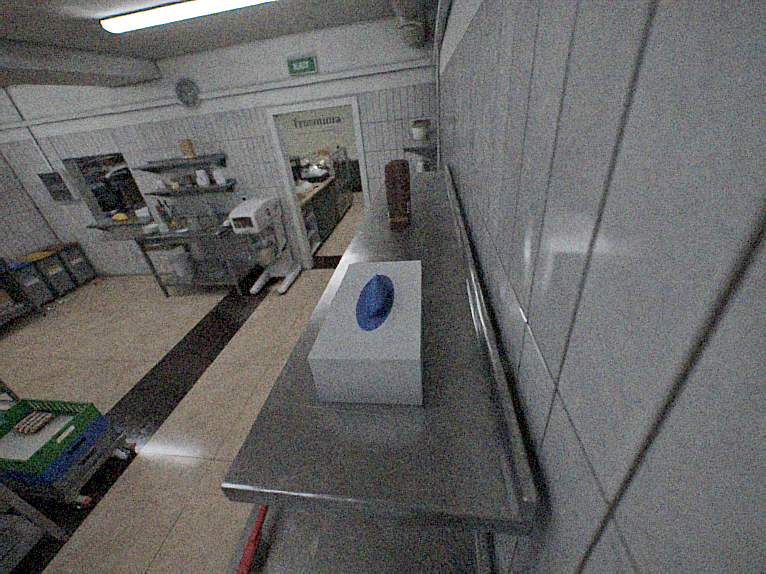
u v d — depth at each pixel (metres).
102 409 2.713
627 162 0.134
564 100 0.195
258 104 3.589
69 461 1.922
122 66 3.140
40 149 4.275
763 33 0.079
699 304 0.099
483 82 0.480
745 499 0.086
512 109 0.317
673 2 0.107
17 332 4.030
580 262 0.179
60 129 4.106
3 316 3.986
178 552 1.731
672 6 0.107
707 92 0.095
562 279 0.204
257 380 2.799
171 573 1.653
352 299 0.418
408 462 0.291
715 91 0.092
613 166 0.146
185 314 3.936
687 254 0.104
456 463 0.285
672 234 0.110
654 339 0.120
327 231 5.543
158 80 3.618
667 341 0.113
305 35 3.189
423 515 0.262
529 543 0.292
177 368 3.065
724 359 0.091
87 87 3.779
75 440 1.956
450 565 0.484
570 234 0.191
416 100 3.334
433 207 0.945
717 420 0.094
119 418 2.604
